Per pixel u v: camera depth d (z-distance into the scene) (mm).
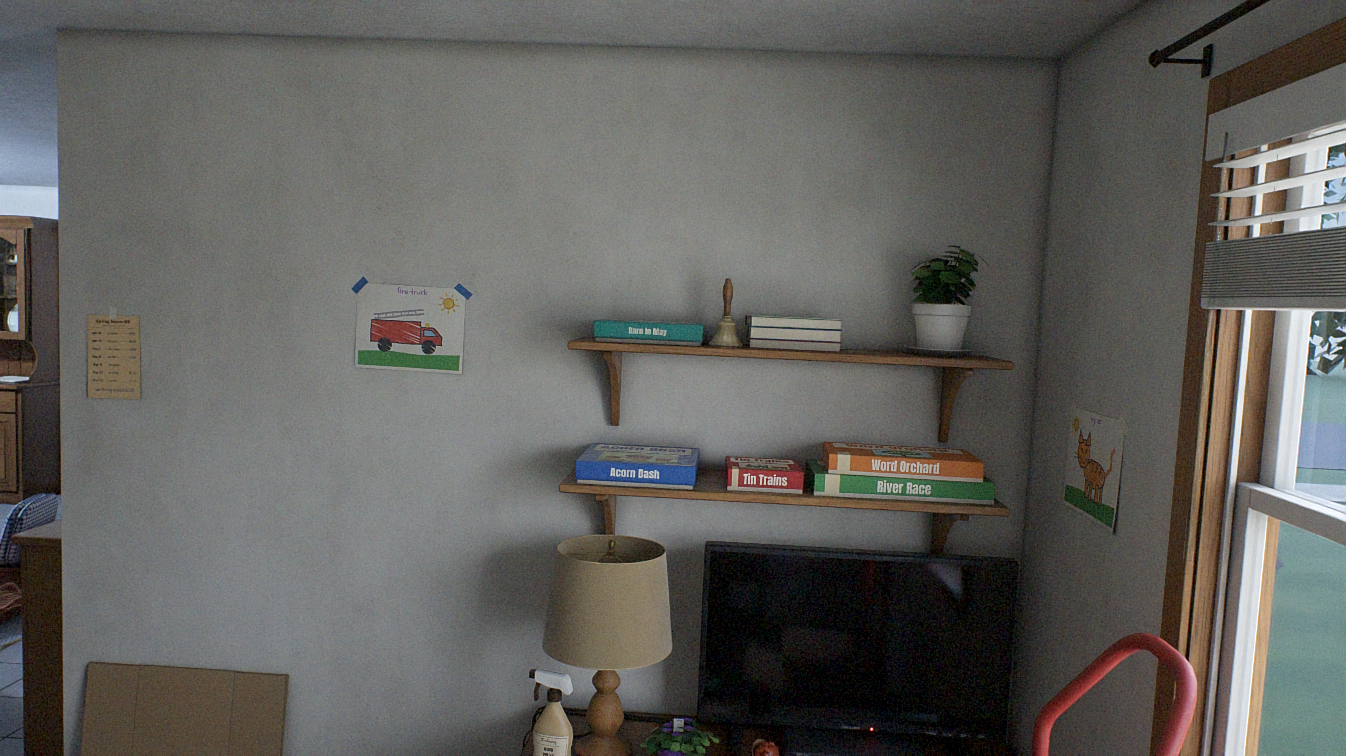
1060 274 2177
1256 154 1318
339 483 2440
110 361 2447
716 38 2194
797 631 2230
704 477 2265
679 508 2397
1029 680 2255
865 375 2344
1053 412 2180
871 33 2093
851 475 2099
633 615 2047
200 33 2362
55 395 6985
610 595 2034
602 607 2033
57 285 6965
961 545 2365
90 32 2382
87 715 2499
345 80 2356
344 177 2376
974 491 2091
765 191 2322
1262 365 1467
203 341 2430
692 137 2321
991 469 2346
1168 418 1618
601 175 2340
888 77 2284
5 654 4088
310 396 2426
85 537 2490
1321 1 1247
